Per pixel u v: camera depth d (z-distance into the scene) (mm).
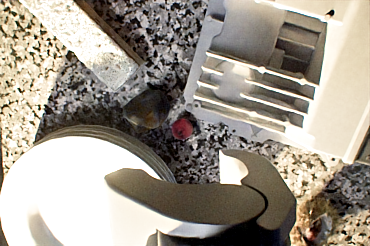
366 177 444
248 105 415
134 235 212
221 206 189
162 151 470
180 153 467
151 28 426
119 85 423
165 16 419
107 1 423
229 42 397
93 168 442
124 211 214
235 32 393
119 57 411
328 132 393
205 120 441
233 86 405
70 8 402
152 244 210
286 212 179
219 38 397
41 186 457
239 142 452
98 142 418
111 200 230
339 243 475
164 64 436
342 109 383
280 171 456
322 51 383
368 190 448
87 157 429
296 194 463
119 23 429
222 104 403
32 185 452
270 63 405
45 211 471
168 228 186
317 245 448
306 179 455
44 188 460
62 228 475
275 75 408
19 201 460
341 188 452
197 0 410
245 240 178
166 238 187
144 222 200
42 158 436
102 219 463
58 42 445
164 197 202
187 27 420
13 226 471
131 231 213
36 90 468
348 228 467
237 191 202
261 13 384
